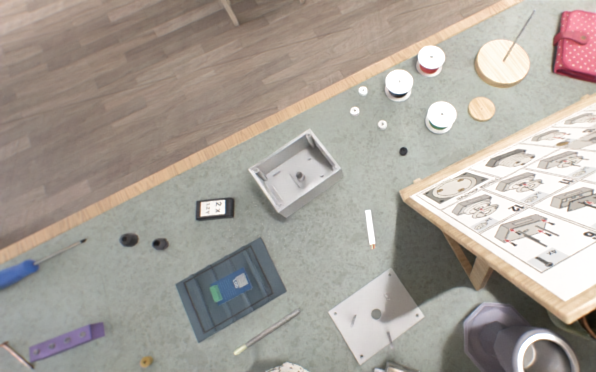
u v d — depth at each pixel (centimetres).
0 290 47.8
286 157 51.9
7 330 46.2
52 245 49.6
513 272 25.1
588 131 43.7
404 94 55.6
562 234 26.7
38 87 143.4
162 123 137.8
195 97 141.2
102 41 150.1
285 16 153.2
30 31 152.0
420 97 56.3
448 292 47.2
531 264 25.0
